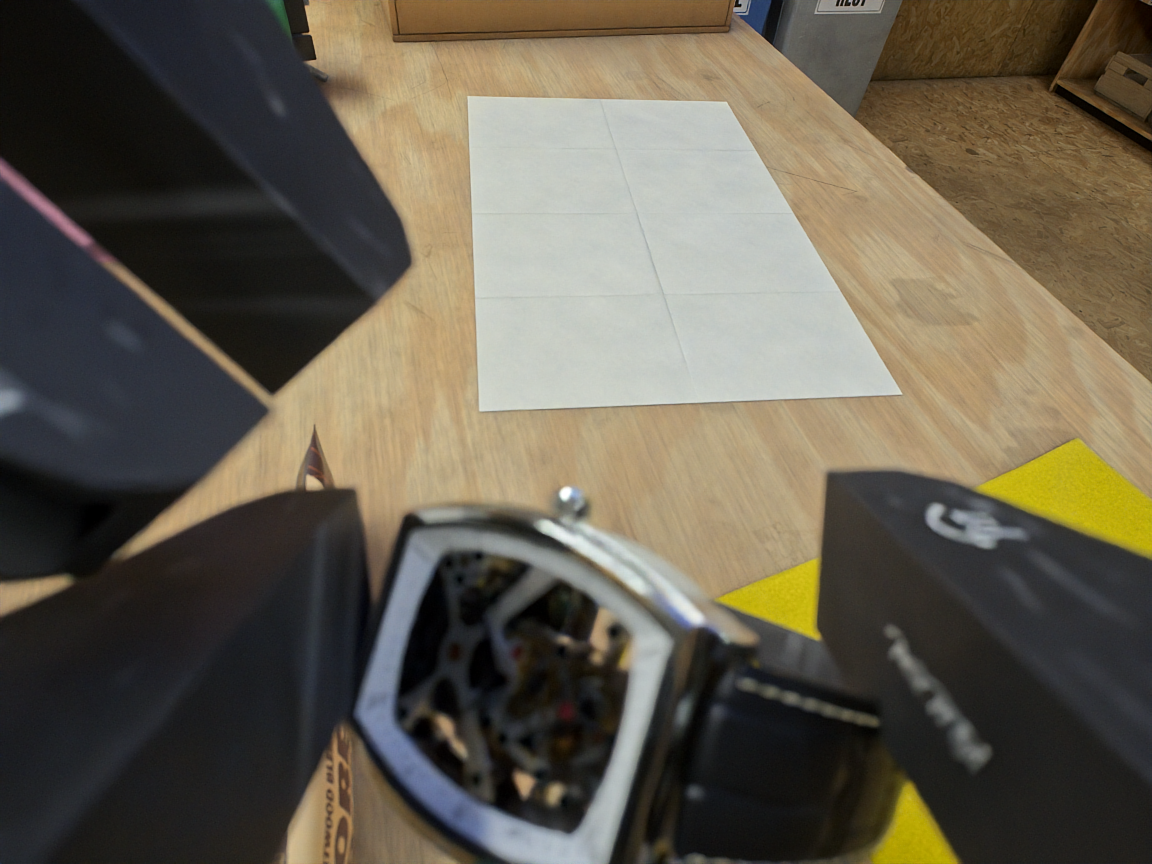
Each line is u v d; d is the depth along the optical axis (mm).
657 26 779
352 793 250
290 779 71
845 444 383
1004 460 384
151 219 77
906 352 440
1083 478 377
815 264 498
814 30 2310
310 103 82
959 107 2963
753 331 442
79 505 66
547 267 471
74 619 64
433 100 632
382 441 360
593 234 503
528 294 450
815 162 605
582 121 624
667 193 549
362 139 573
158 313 57
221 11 77
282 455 349
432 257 471
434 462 353
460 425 371
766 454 374
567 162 571
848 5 2276
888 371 425
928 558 69
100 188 76
